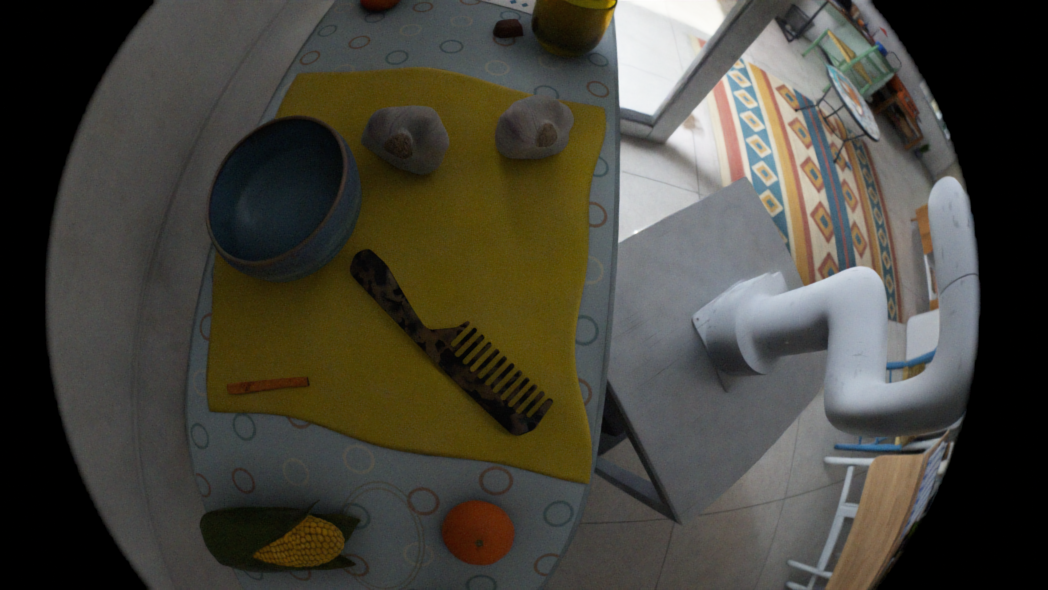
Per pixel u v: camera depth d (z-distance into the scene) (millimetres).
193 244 290
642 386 490
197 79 213
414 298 296
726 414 500
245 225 263
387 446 271
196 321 263
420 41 347
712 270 539
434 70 339
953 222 92
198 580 219
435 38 350
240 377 261
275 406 263
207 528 184
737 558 1112
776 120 1576
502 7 374
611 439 931
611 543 1079
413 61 340
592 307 314
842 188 1589
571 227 324
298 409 265
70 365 102
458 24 359
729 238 556
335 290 288
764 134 1525
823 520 1193
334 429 267
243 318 271
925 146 1999
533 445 286
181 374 284
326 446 264
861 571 570
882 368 234
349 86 324
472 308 300
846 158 1674
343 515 247
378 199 307
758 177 1450
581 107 352
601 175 340
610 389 492
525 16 374
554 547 272
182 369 287
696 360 508
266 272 224
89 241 129
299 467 257
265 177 272
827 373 291
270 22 286
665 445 479
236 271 277
